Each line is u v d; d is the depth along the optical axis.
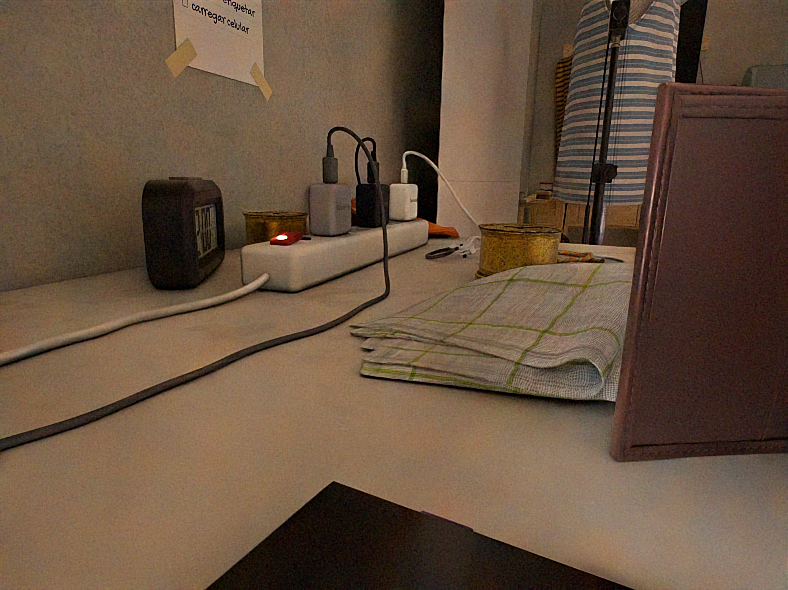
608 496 0.146
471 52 1.117
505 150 1.663
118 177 0.464
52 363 0.235
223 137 0.589
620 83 1.190
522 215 2.986
